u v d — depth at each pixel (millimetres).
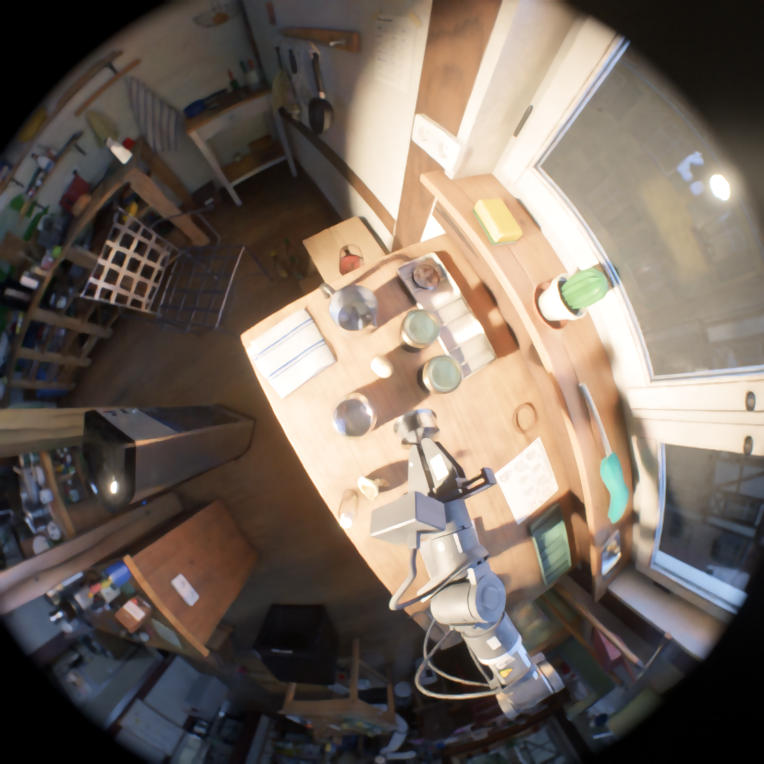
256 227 1461
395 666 1328
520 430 533
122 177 513
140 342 1432
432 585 219
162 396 1418
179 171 1047
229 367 1425
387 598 1367
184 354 1428
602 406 385
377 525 226
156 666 854
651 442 280
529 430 533
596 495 378
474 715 587
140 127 472
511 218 358
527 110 175
